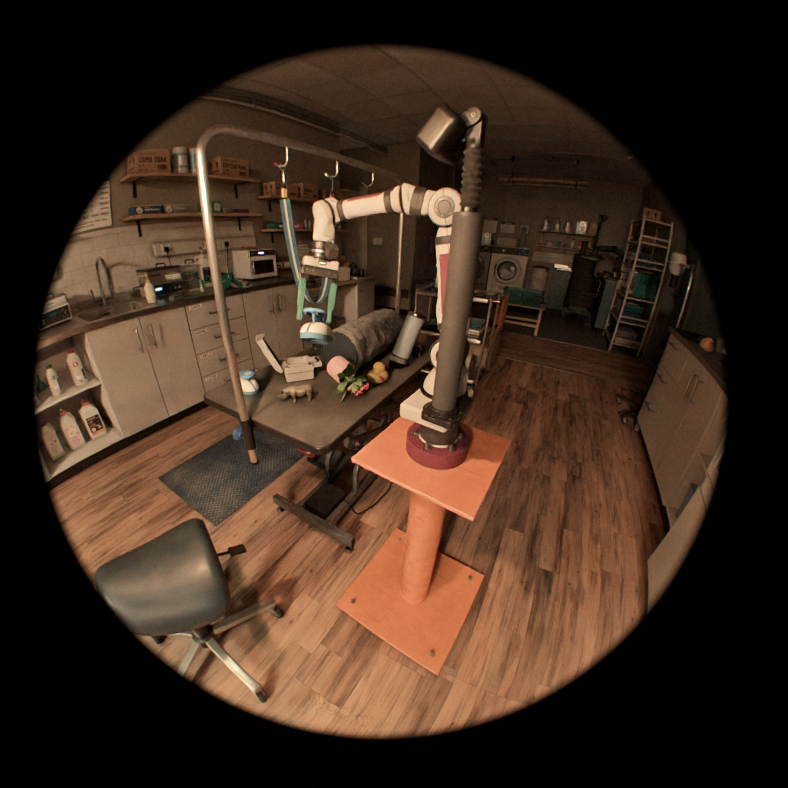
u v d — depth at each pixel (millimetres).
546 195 5601
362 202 613
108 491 1567
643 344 3795
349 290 3892
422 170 4391
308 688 869
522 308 6287
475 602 1156
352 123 3478
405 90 2506
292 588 1193
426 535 931
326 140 3360
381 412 1496
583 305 5064
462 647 1003
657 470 1639
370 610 1117
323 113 3122
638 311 3728
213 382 2379
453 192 536
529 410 2533
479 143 418
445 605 1136
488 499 1659
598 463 1924
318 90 2497
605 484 1747
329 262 697
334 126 3343
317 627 1060
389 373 1302
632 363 3647
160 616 617
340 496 1509
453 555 1353
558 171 5074
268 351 1110
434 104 2808
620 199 4951
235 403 1044
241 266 2720
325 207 643
